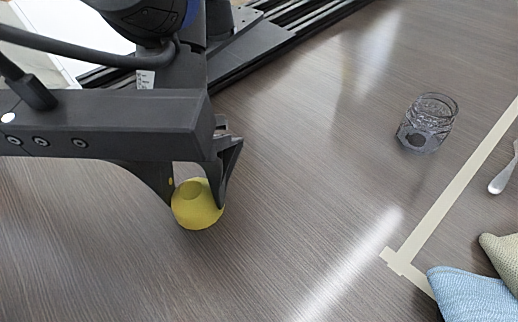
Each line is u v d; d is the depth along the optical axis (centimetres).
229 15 43.0
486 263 25.4
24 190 33.3
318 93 41.9
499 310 20.3
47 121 12.9
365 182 31.5
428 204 29.4
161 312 24.2
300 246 27.3
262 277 25.6
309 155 34.4
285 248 27.2
